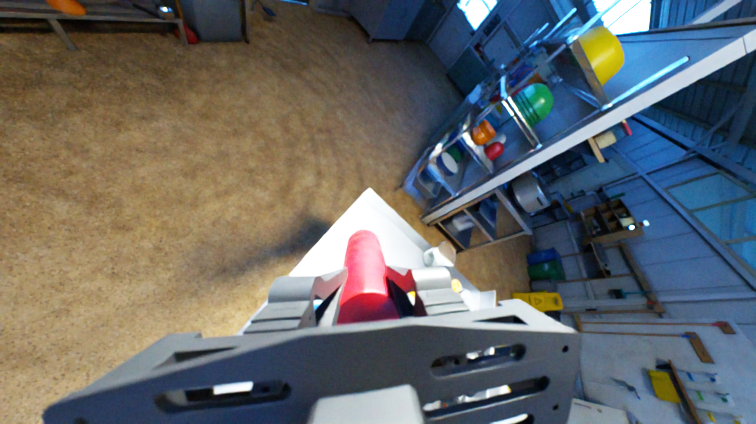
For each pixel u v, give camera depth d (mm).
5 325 553
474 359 76
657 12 3446
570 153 5285
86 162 791
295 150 1487
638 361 1980
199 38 1312
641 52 1062
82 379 605
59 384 575
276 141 1415
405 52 3957
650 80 809
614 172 3776
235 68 1421
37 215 665
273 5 1968
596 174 4088
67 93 823
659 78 820
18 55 764
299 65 1866
